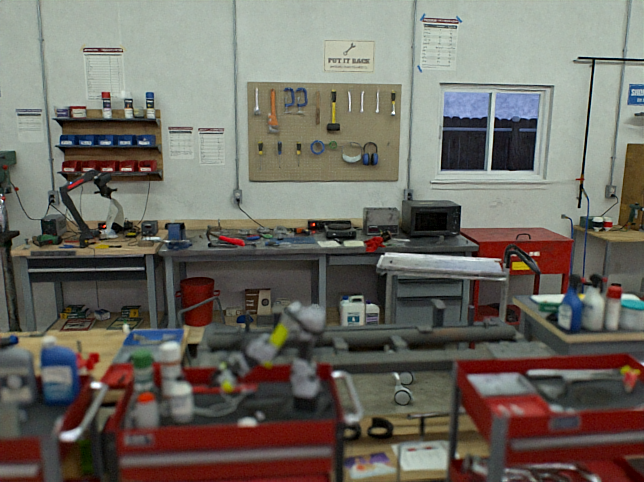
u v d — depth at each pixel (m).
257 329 2.933
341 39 4.494
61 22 4.247
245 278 4.830
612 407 1.987
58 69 4.316
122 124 4.441
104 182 3.995
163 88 4.430
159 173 4.437
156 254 4.202
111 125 4.433
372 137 4.690
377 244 4.098
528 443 1.797
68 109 4.265
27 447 1.646
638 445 1.876
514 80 4.716
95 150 4.460
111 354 2.612
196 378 2.132
